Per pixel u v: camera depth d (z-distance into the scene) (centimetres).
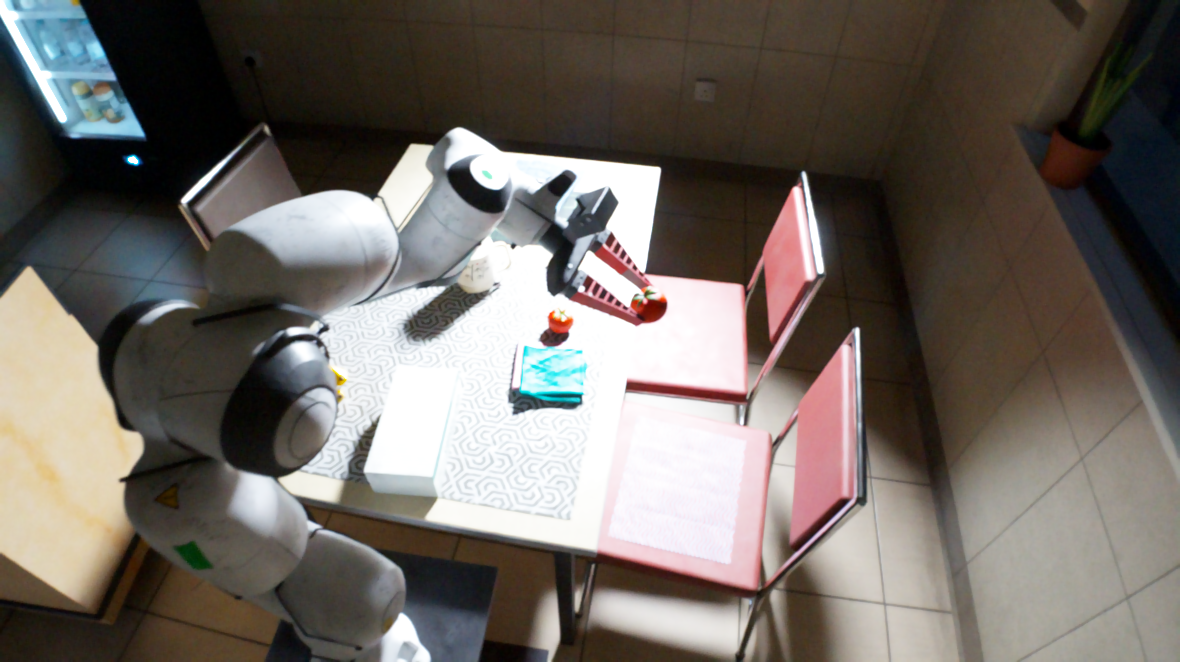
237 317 50.4
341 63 290.2
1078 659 115.9
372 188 296.7
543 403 123.7
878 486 194.1
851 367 118.5
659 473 145.3
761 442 150.8
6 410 126.5
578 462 115.1
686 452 148.9
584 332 136.0
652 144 294.1
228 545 53.1
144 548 172.2
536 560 179.1
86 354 149.4
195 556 51.8
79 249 269.5
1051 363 141.5
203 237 154.8
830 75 255.0
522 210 86.7
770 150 285.2
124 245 270.9
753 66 258.5
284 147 321.6
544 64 274.5
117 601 161.0
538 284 145.7
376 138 318.4
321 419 50.0
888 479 195.7
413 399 115.3
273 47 289.4
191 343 48.5
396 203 166.1
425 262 81.8
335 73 294.6
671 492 142.1
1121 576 108.6
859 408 107.9
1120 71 127.4
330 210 56.3
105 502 156.9
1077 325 133.4
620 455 148.5
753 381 221.6
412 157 180.5
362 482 112.1
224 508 51.6
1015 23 173.0
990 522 158.0
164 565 175.9
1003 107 177.1
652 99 277.7
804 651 162.0
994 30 186.0
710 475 144.9
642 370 165.3
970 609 160.3
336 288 55.5
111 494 159.1
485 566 108.8
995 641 146.1
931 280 216.9
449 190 77.1
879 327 238.6
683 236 273.4
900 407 214.0
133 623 164.5
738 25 247.5
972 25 202.1
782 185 297.2
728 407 214.3
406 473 105.2
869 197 292.5
